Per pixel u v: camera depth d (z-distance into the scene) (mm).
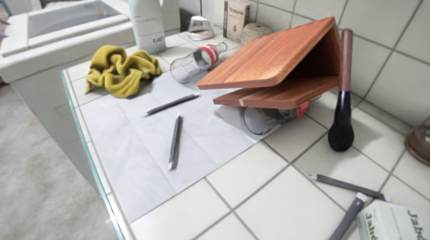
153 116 351
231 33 568
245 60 291
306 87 261
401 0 275
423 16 263
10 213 1068
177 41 578
